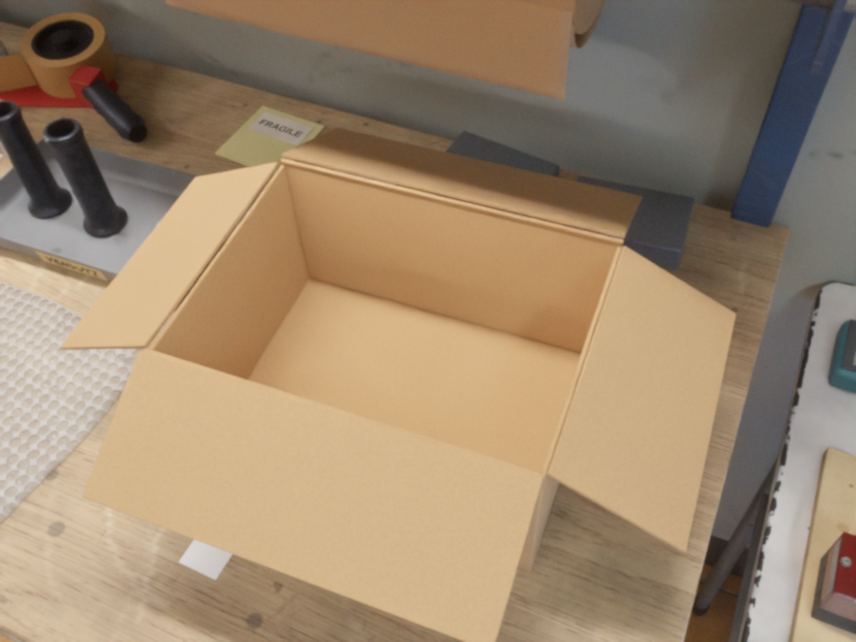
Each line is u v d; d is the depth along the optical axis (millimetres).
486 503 529
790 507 785
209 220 706
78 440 743
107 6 1128
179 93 1047
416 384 761
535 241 686
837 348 866
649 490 556
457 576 523
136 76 1072
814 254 946
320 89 1076
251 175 731
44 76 1016
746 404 1189
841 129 822
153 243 725
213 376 585
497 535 524
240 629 636
